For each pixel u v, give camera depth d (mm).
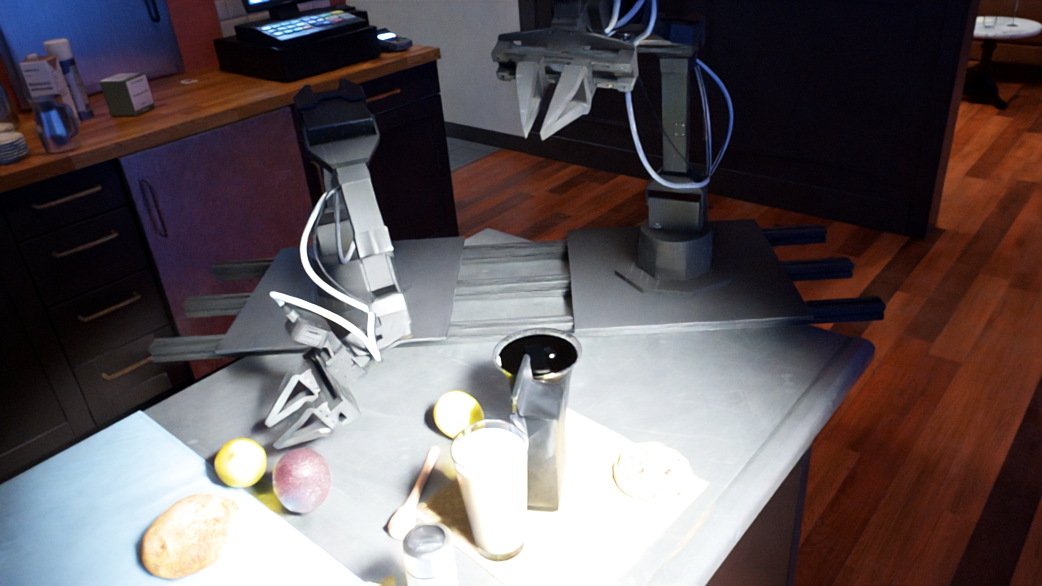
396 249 1552
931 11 2874
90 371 2249
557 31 785
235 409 1181
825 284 2964
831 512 1966
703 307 1277
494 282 1423
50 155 2060
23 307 2066
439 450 1052
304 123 1065
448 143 4775
